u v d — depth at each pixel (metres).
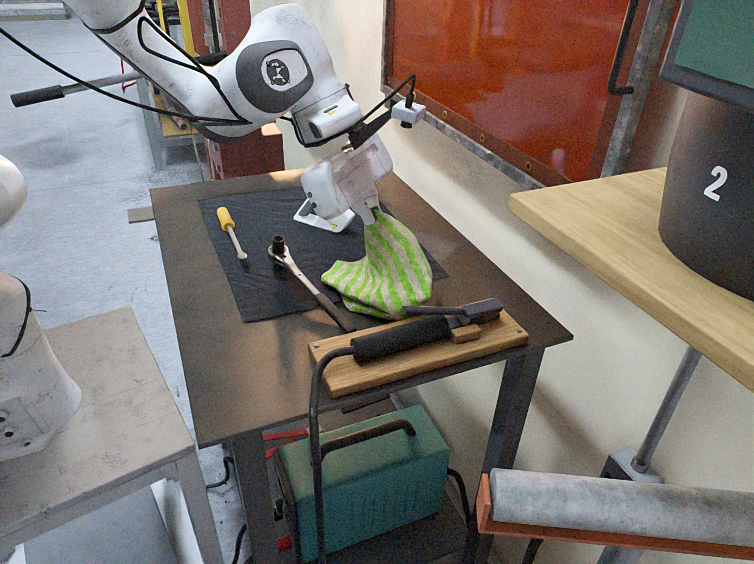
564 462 1.053
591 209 0.513
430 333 0.758
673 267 0.432
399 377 0.734
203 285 0.910
